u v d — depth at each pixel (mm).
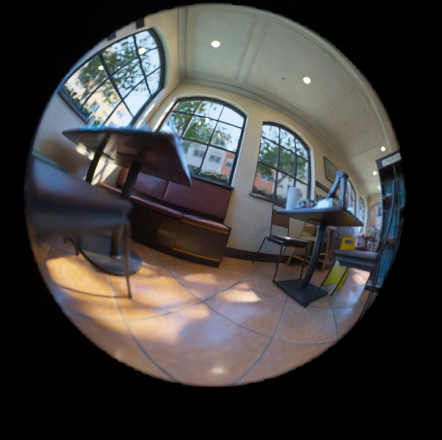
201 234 1063
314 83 947
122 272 446
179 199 1470
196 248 1039
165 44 643
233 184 1669
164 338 173
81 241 411
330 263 1144
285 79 1249
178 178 808
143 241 1019
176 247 1019
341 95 700
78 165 628
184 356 105
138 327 173
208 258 1038
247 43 731
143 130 313
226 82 1821
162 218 1041
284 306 472
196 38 725
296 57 626
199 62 1360
